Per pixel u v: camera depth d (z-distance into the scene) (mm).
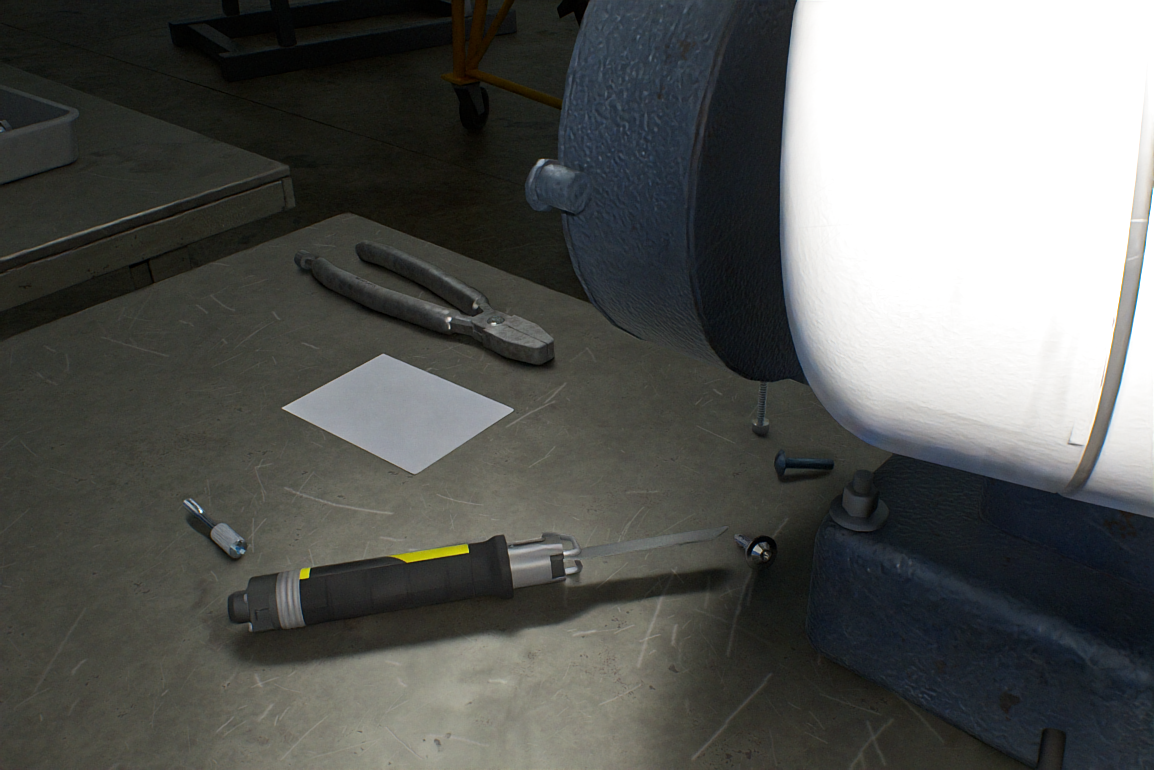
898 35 82
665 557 544
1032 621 399
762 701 463
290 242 888
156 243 1024
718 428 642
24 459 630
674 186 399
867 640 453
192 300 801
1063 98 79
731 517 570
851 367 102
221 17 5026
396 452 627
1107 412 93
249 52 4465
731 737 447
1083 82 78
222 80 4484
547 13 5399
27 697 474
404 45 4799
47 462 627
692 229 404
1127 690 380
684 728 451
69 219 994
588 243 445
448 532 564
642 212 414
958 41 81
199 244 3052
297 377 703
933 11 81
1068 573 416
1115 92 77
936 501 455
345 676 480
